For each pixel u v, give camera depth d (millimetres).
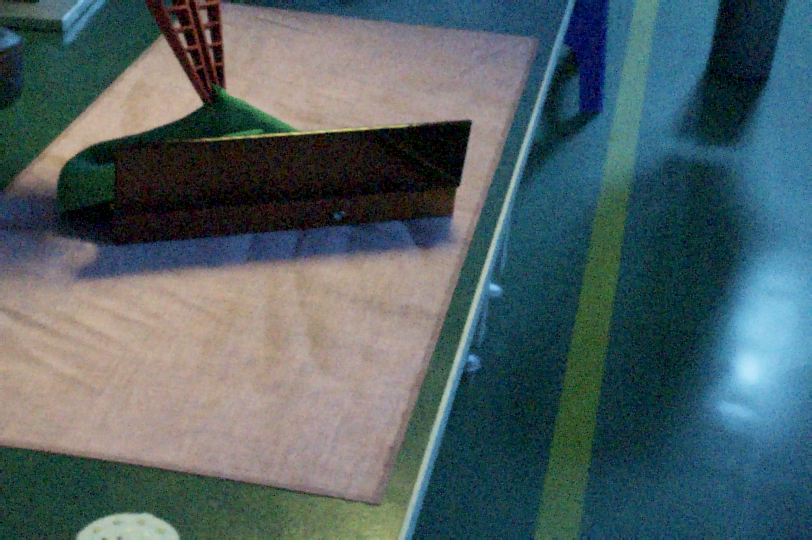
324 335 899
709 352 2242
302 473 778
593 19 2969
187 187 971
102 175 997
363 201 1021
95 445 790
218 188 978
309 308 927
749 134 2986
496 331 2265
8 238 988
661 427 2061
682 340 2269
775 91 3201
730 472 1976
